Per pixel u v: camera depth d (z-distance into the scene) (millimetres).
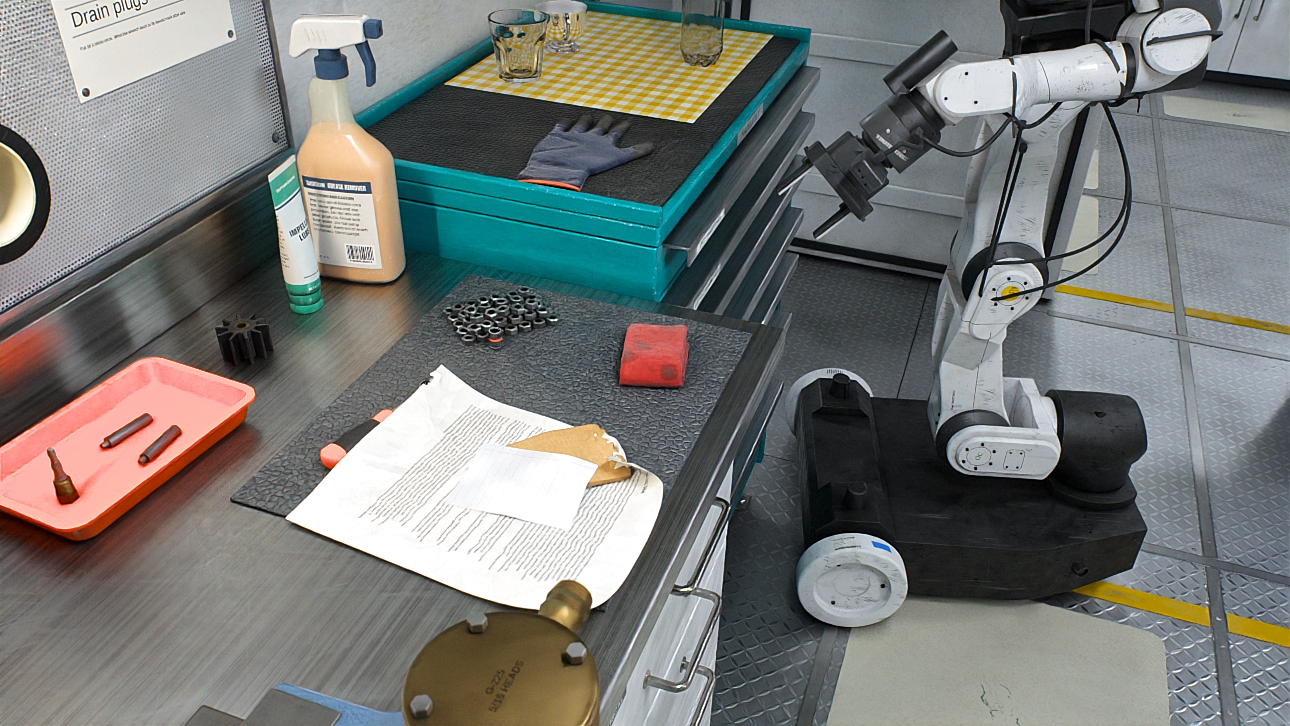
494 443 934
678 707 1235
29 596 774
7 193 823
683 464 918
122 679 713
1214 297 3024
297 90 1225
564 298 1152
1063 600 2012
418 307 1134
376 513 853
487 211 1198
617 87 1490
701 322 1123
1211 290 3058
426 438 932
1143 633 1945
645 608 780
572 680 453
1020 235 1730
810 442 2103
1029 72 1296
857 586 1901
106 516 823
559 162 1238
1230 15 4474
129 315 1028
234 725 587
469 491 878
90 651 733
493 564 808
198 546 821
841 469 2025
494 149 1291
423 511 857
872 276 3075
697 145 1319
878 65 2788
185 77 1051
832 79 2851
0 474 865
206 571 799
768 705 1790
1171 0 1249
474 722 434
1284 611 2003
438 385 978
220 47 1088
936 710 1788
